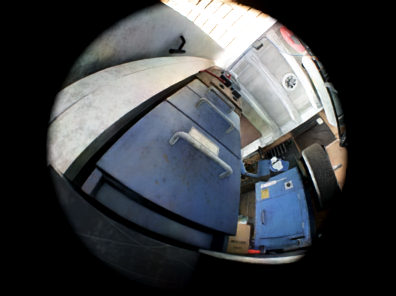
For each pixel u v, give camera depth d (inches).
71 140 3.69
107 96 5.99
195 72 17.94
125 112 6.39
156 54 14.39
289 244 19.49
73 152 3.60
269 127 74.94
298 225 21.04
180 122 9.99
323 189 19.79
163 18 8.26
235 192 9.85
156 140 7.61
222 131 13.81
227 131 14.20
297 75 45.38
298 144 56.41
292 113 59.69
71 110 4.06
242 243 9.73
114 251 2.23
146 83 8.91
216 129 13.16
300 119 58.46
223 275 2.38
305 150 30.49
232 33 59.16
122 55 8.83
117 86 6.83
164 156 7.40
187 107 11.84
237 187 10.37
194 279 2.87
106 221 2.61
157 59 12.61
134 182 5.49
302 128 55.47
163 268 2.72
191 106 12.41
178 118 10.09
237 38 61.87
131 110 6.86
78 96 4.57
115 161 5.34
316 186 21.89
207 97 16.44
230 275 2.23
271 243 24.10
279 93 55.51
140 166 6.11
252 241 35.98
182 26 12.53
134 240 2.82
